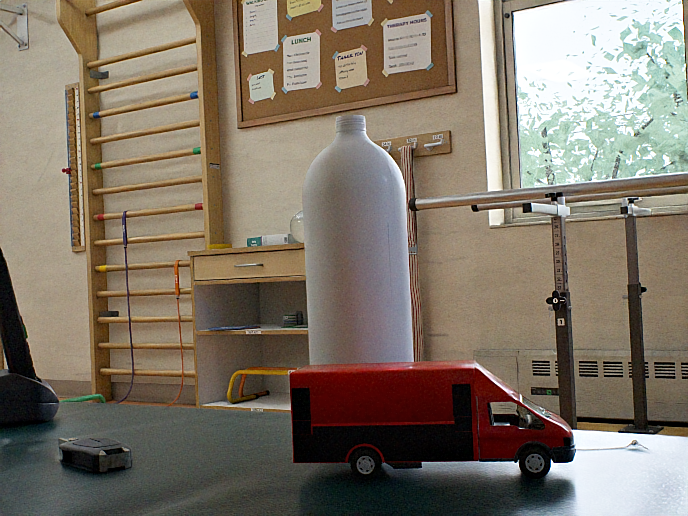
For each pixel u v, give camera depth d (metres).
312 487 0.552
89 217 5.019
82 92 5.035
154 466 0.639
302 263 3.770
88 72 5.065
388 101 4.075
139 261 4.989
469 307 3.884
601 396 3.489
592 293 3.586
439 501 0.503
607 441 0.649
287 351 4.392
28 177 5.511
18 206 5.567
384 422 0.558
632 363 3.230
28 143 5.509
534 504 0.486
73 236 5.242
